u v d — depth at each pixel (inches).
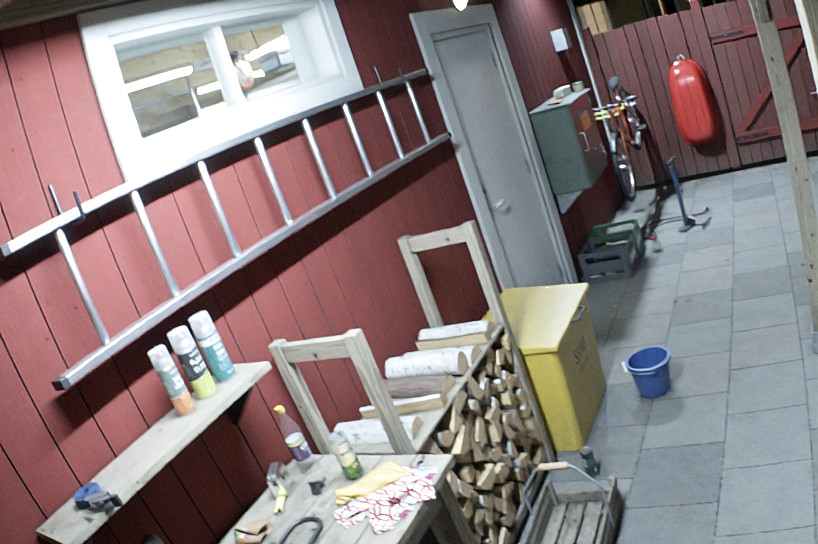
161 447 55.16
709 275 172.60
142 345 62.36
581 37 253.08
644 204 252.97
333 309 93.26
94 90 59.92
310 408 80.34
